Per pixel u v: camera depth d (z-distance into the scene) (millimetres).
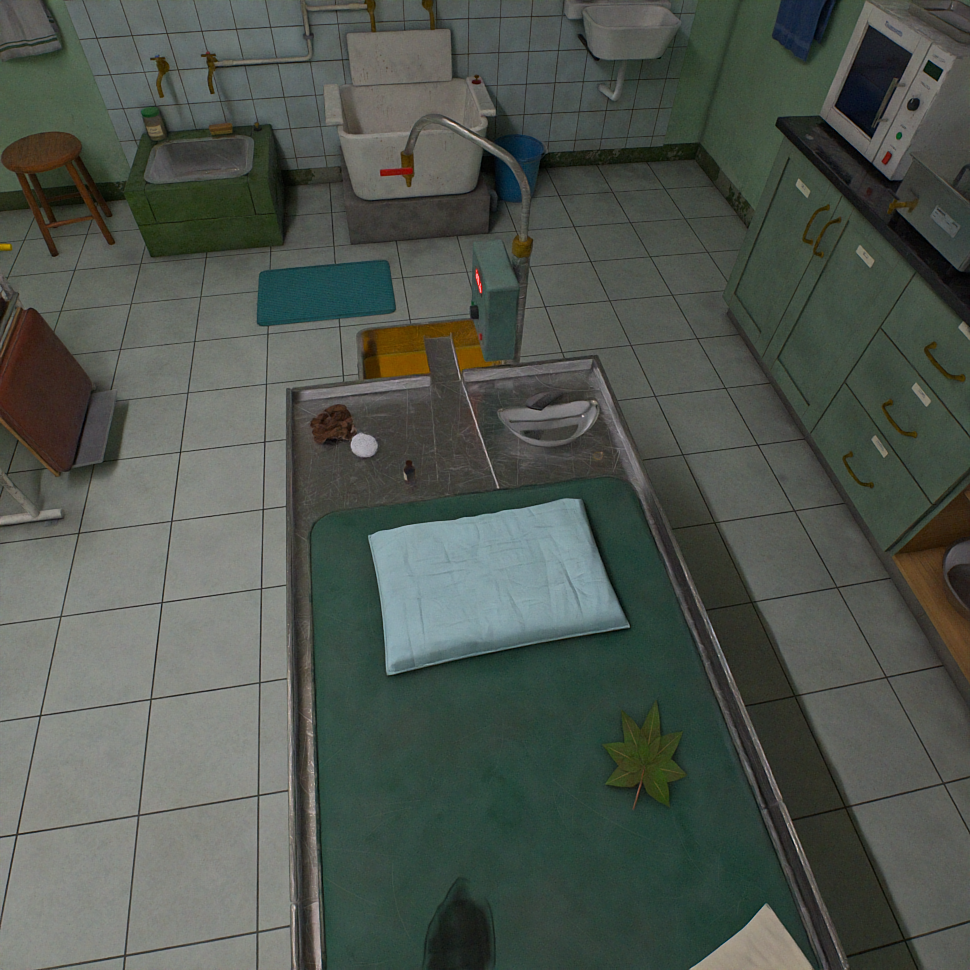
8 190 3137
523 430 1404
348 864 856
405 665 1002
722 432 2415
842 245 2017
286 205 3279
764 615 1966
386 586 1062
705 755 952
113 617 1907
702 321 2803
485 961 794
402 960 793
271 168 2964
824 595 2012
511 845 875
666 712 989
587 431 1409
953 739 1748
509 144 3309
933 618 1857
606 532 1185
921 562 1967
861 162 1981
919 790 1667
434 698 994
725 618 1957
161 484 2205
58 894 1479
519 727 971
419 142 2734
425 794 911
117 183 3216
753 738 986
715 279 2991
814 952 813
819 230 2101
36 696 1758
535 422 1418
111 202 3270
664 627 1076
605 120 3412
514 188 3273
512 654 1040
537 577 1068
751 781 939
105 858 1528
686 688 1014
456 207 3025
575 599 1044
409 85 3024
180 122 3043
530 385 1489
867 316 1943
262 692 1786
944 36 1702
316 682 1011
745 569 2062
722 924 823
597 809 905
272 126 3137
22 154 2715
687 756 951
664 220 3283
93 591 1956
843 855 1573
